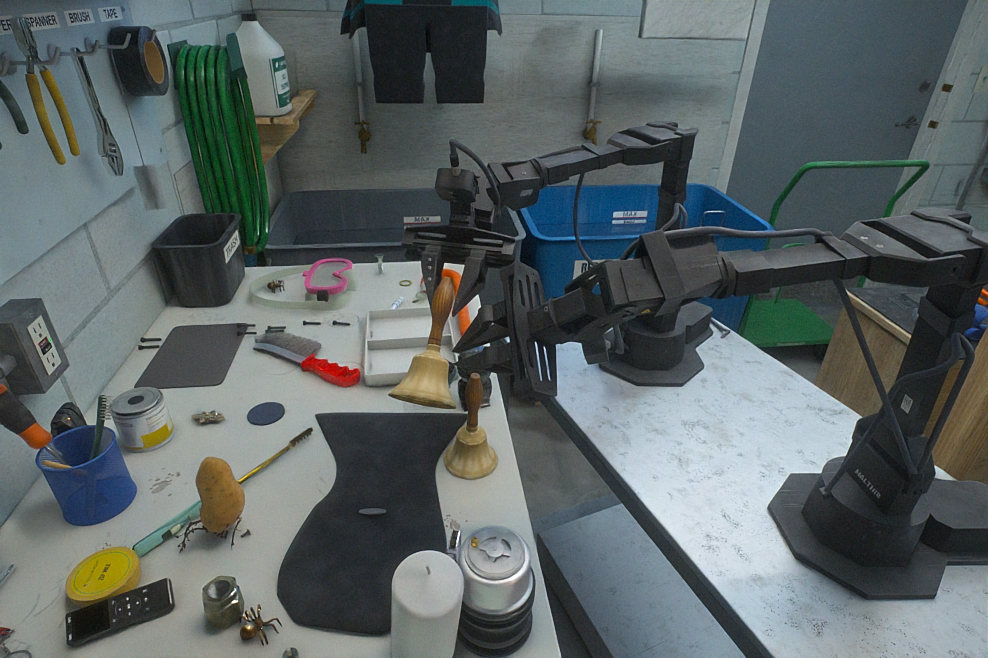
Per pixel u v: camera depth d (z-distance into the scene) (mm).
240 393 1019
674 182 964
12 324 753
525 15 2256
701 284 537
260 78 1734
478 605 597
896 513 715
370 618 655
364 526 767
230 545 746
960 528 737
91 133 1001
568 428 1018
